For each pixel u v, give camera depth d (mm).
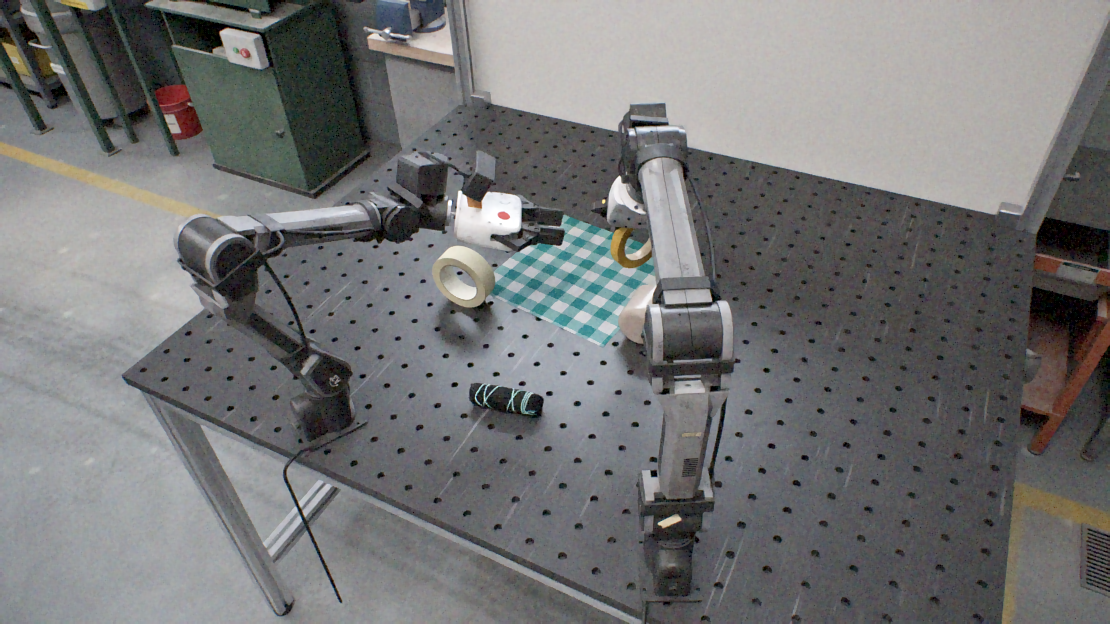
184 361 1377
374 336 1407
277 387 1319
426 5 2300
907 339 1362
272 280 1536
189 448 1471
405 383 1317
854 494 1128
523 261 1557
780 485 1143
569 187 1755
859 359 1329
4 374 2586
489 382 1314
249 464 2279
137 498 2200
